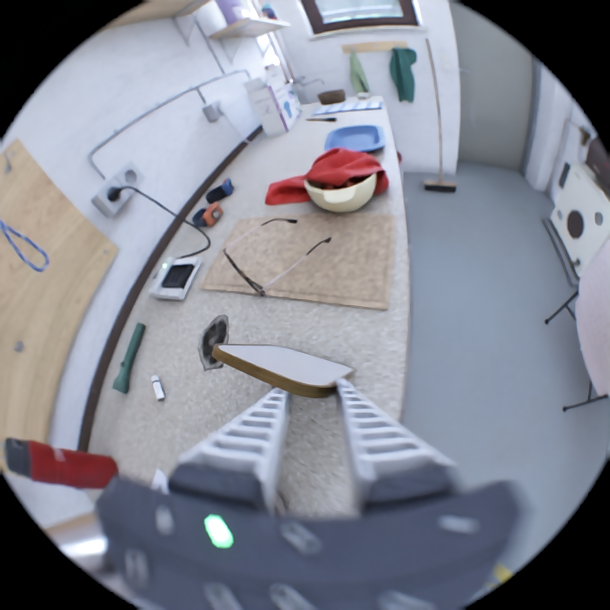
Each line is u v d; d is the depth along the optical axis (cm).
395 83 104.4
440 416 88.5
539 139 90.5
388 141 53.8
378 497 5.6
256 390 29.6
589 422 42.5
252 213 51.2
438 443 82.4
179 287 42.7
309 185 40.5
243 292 38.7
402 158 155.9
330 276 34.7
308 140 67.7
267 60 84.0
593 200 45.9
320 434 24.5
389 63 95.4
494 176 150.7
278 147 71.5
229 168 74.5
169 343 38.9
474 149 153.4
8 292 17.6
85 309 36.5
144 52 26.8
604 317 30.7
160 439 29.4
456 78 84.5
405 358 25.9
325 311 32.5
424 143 149.9
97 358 40.4
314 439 24.3
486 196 141.9
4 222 14.1
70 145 24.0
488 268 114.4
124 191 39.2
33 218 20.9
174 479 6.0
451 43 58.6
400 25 65.3
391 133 56.6
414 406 95.4
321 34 82.3
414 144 154.5
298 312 33.8
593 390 49.1
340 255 36.2
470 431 79.0
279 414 12.0
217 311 38.8
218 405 30.0
